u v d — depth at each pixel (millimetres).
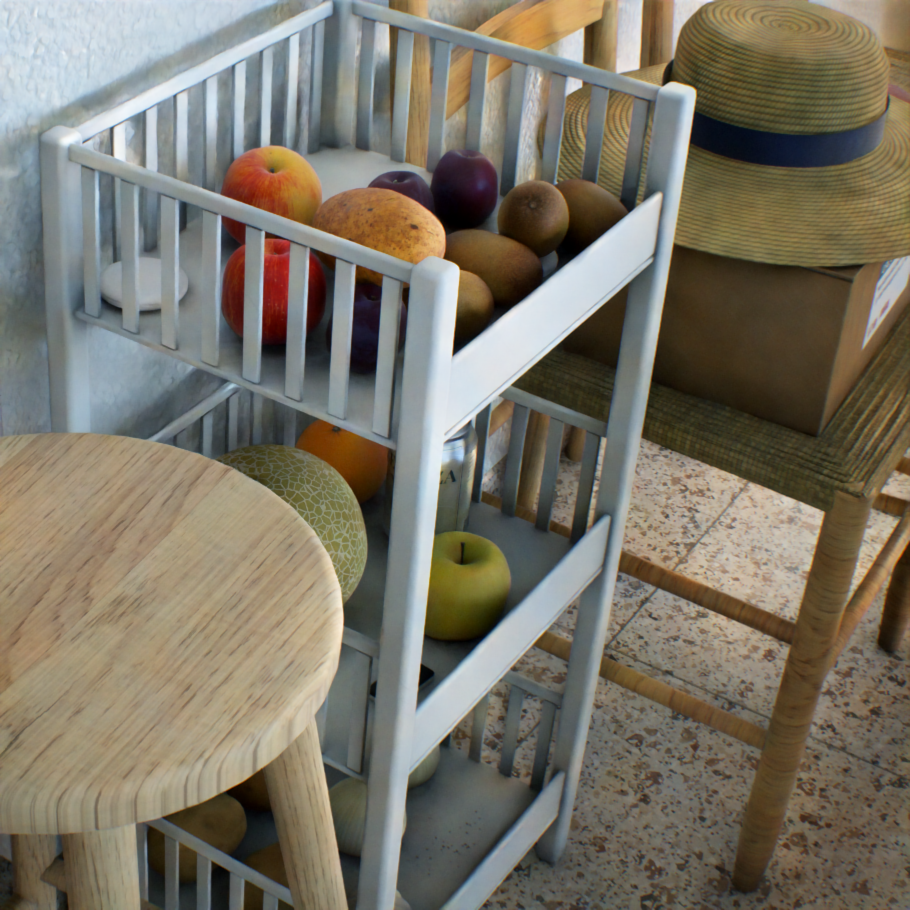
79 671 880
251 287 1090
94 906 865
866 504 1337
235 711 855
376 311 1104
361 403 1108
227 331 1176
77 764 824
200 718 851
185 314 1193
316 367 1141
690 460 2140
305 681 873
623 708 1784
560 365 1483
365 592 1392
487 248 1182
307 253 1053
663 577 1493
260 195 1225
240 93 1286
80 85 1194
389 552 1108
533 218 1185
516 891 1586
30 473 1014
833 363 1361
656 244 1262
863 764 1715
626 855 1621
